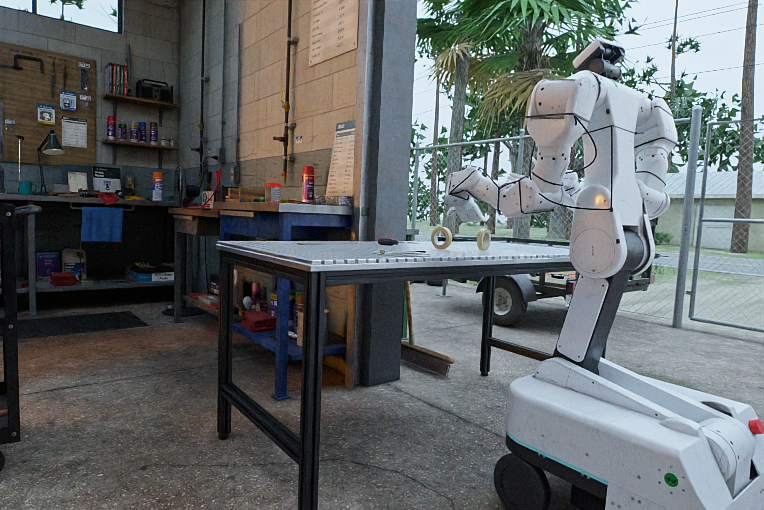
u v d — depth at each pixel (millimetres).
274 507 1434
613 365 1520
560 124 1263
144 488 1496
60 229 4280
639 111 1484
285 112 2995
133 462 1644
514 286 3916
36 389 2233
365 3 2280
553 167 1315
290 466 1670
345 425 2016
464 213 1794
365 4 2280
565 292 3546
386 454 1786
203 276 4340
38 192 3995
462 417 2149
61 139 4206
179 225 3506
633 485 1147
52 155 4176
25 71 4001
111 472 1575
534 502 1382
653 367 3032
